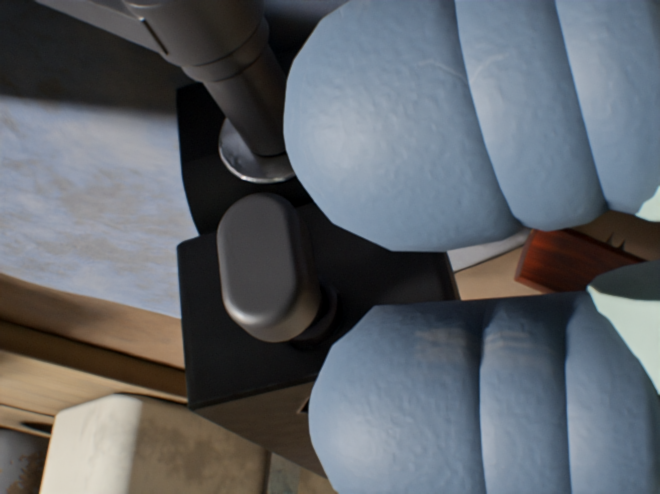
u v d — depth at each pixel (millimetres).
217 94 122
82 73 175
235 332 129
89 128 199
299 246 104
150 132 198
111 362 421
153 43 107
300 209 136
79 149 210
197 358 128
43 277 312
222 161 146
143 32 106
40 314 373
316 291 106
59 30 160
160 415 440
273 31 156
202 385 126
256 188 144
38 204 247
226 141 143
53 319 379
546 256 203
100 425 441
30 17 157
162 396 442
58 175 226
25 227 266
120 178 224
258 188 144
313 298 104
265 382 123
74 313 364
